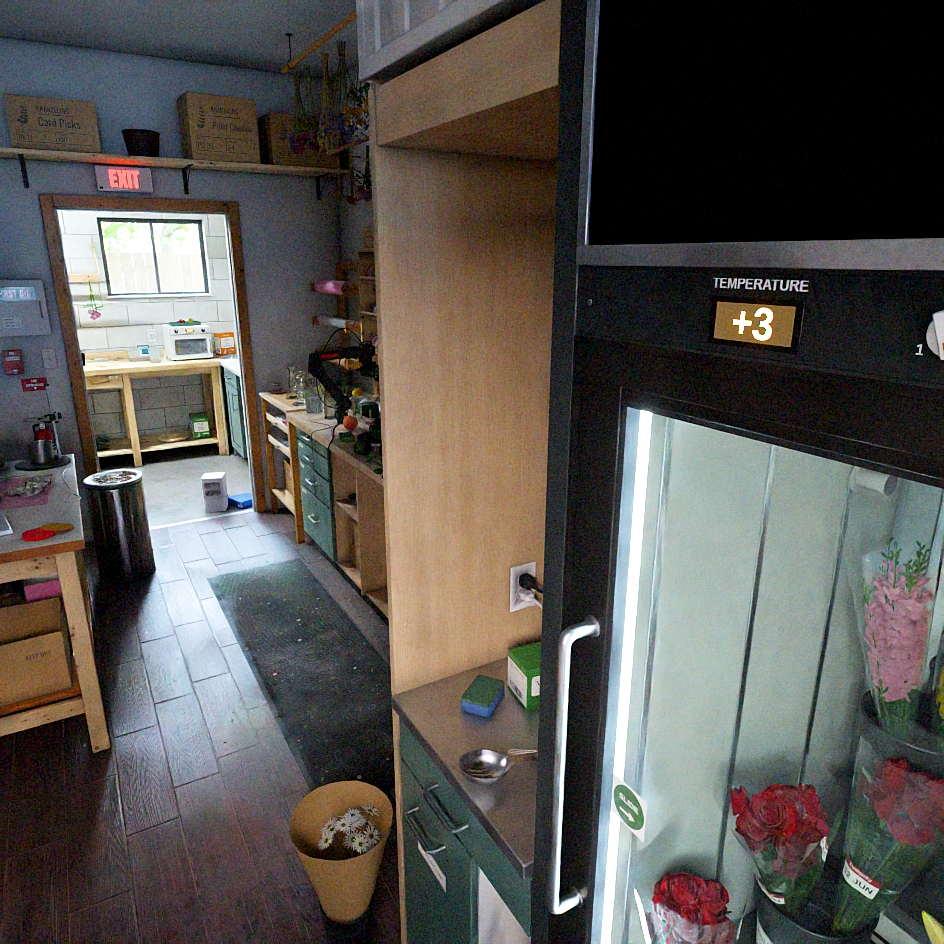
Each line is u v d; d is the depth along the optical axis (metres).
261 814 2.340
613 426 0.776
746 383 0.605
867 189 0.490
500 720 1.417
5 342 4.063
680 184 0.631
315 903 2.018
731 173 0.583
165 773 2.526
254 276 4.674
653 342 0.688
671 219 0.646
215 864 2.148
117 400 6.516
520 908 1.144
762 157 0.556
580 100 0.731
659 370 0.692
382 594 3.613
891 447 0.505
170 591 3.899
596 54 0.696
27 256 4.012
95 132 3.793
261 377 4.869
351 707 2.889
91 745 2.671
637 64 0.654
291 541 4.584
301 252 4.790
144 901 2.025
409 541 1.423
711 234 0.610
